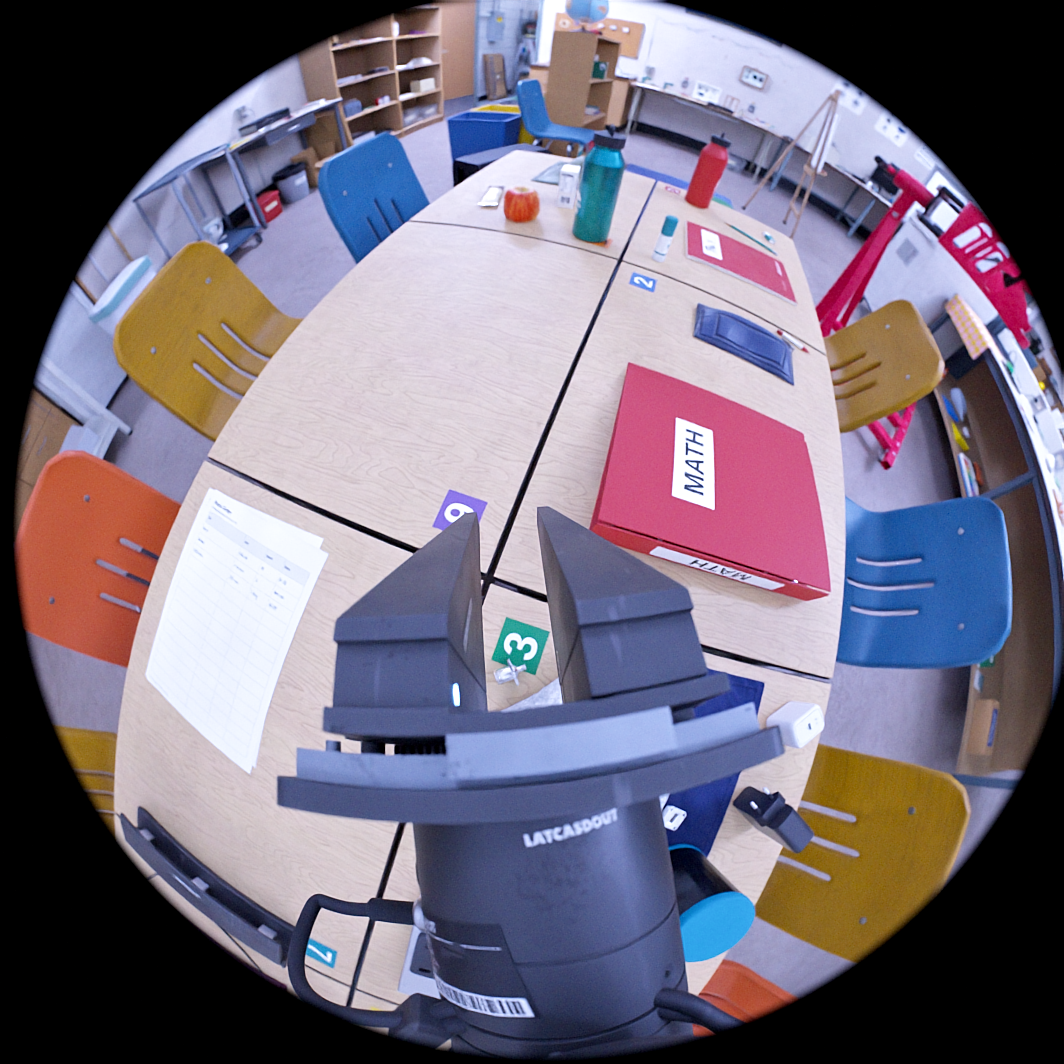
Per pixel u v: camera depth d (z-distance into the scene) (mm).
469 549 119
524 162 705
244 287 600
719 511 363
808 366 522
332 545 351
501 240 541
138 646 272
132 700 247
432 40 1509
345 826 259
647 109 2568
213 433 618
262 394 401
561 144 1782
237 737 269
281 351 426
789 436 450
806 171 1627
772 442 435
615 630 72
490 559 364
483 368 437
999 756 661
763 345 493
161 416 1102
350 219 688
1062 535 531
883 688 1038
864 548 711
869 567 688
